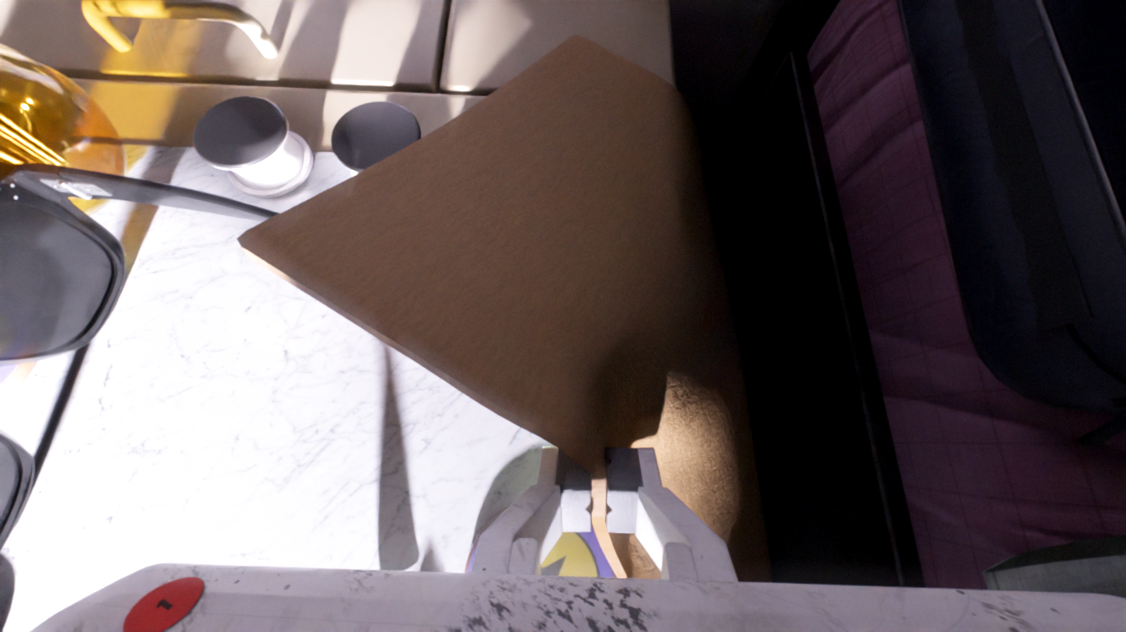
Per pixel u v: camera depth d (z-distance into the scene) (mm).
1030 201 225
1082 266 200
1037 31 233
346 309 119
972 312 253
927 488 315
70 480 159
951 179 274
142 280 186
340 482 163
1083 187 204
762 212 536
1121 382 198
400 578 79
